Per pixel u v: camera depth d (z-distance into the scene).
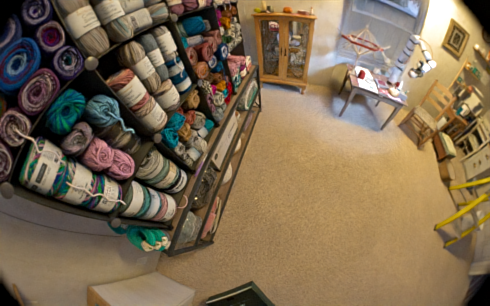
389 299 0.480
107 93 0.258
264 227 1.108
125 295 0.435
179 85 0.489
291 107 1.705
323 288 0.758
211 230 1.068
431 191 0.913
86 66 0.160
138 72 0.308
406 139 1.297
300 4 0.922
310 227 1.057
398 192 1.030
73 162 0.214
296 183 1.261
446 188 0.841
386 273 0.670
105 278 0.463
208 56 0.535
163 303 0.529
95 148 0.251
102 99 0.237
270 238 1.058
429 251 0.584
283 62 1.473
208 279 0.917
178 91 0.510
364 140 1.379
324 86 1.873
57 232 0.278
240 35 0.786
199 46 0.486
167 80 0.425
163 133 0.474
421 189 0.968
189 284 0.890
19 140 0.072
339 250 0.911
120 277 0.581
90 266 0.397
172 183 0.577
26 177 0.089
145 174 0.440
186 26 0.414
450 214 0.662
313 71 1.715
